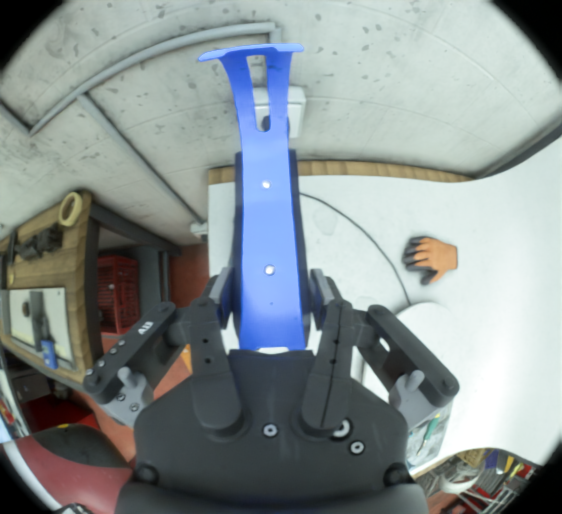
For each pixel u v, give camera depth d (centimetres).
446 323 40.9
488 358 39.7
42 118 13.0
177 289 123.5
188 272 125.2
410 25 11.4
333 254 47.1
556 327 16.2
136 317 96.5
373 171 51.0
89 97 17.1
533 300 28.4
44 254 39.1
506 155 34.0
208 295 10.9
